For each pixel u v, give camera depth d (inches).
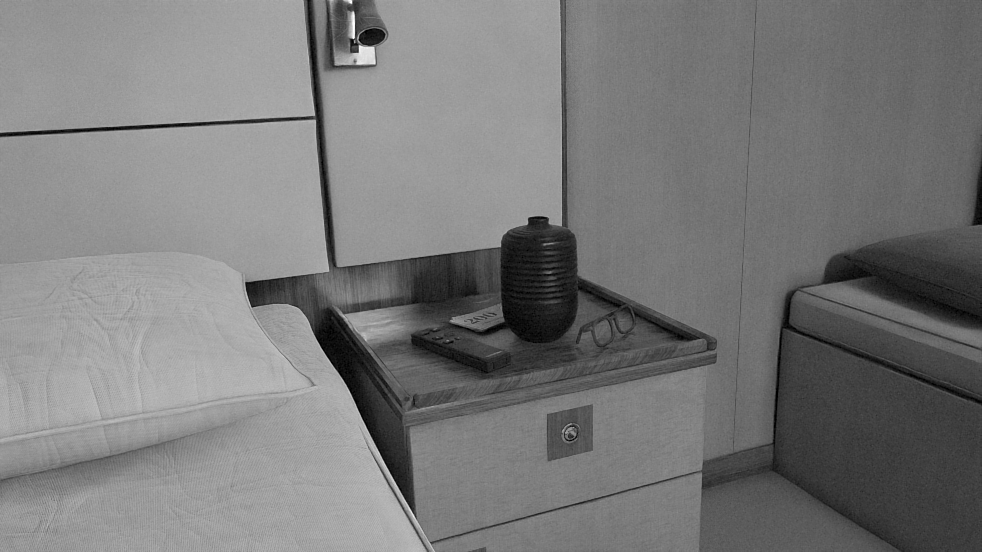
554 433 40.26
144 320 26.56
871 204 70.78
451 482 38.57
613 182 59.82
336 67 47.90
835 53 65.22
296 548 21.48
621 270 61.96
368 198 50.60
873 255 65.18
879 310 60.93
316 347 37.85
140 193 41.10
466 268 55.42
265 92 42.45
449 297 55.43
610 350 43.29
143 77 39.93
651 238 62.36
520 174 54.37
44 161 39.16
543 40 52.70
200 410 25.32
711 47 60.42
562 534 42.02
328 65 47.67
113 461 26.87
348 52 47.51
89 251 40.85
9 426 23.29
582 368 39.50
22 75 37.97
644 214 61.58
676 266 63.95
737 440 71.11
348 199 50.08
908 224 73.21
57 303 27.66
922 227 74.02
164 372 25.06
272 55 42.16
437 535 38.97
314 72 48.37
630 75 58.26
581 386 39.74
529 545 41.33
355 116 49.04
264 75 42.23
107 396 24.35
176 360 25.44
